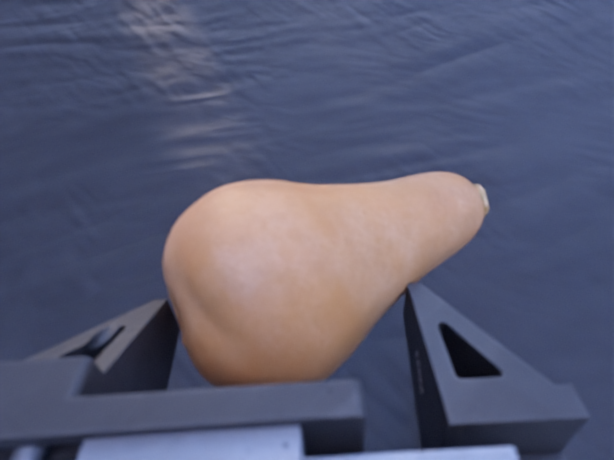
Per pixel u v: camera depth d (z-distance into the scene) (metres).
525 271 0.364
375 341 0.343
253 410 0.076
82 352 0.106
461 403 0.100
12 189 0.424
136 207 0.409
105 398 0.080
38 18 0.540
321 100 0.460
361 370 0.333
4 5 0.554
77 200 0.415
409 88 0.462
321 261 0.106
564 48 0.479
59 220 0.406
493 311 0.350
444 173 0.153
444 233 0.137
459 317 0.120
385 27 0.507
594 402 0.316
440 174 0.151
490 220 0.387
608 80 0.455
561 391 0.101
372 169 0.417
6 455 0.083
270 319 0.100
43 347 0.352
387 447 0.309
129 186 0.420
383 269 0.120
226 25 0.521
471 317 0.348
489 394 0.101
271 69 0.484
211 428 0.076
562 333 0.339
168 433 0.076
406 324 0.137
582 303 0.350
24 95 0.482
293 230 0.107
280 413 0.075
